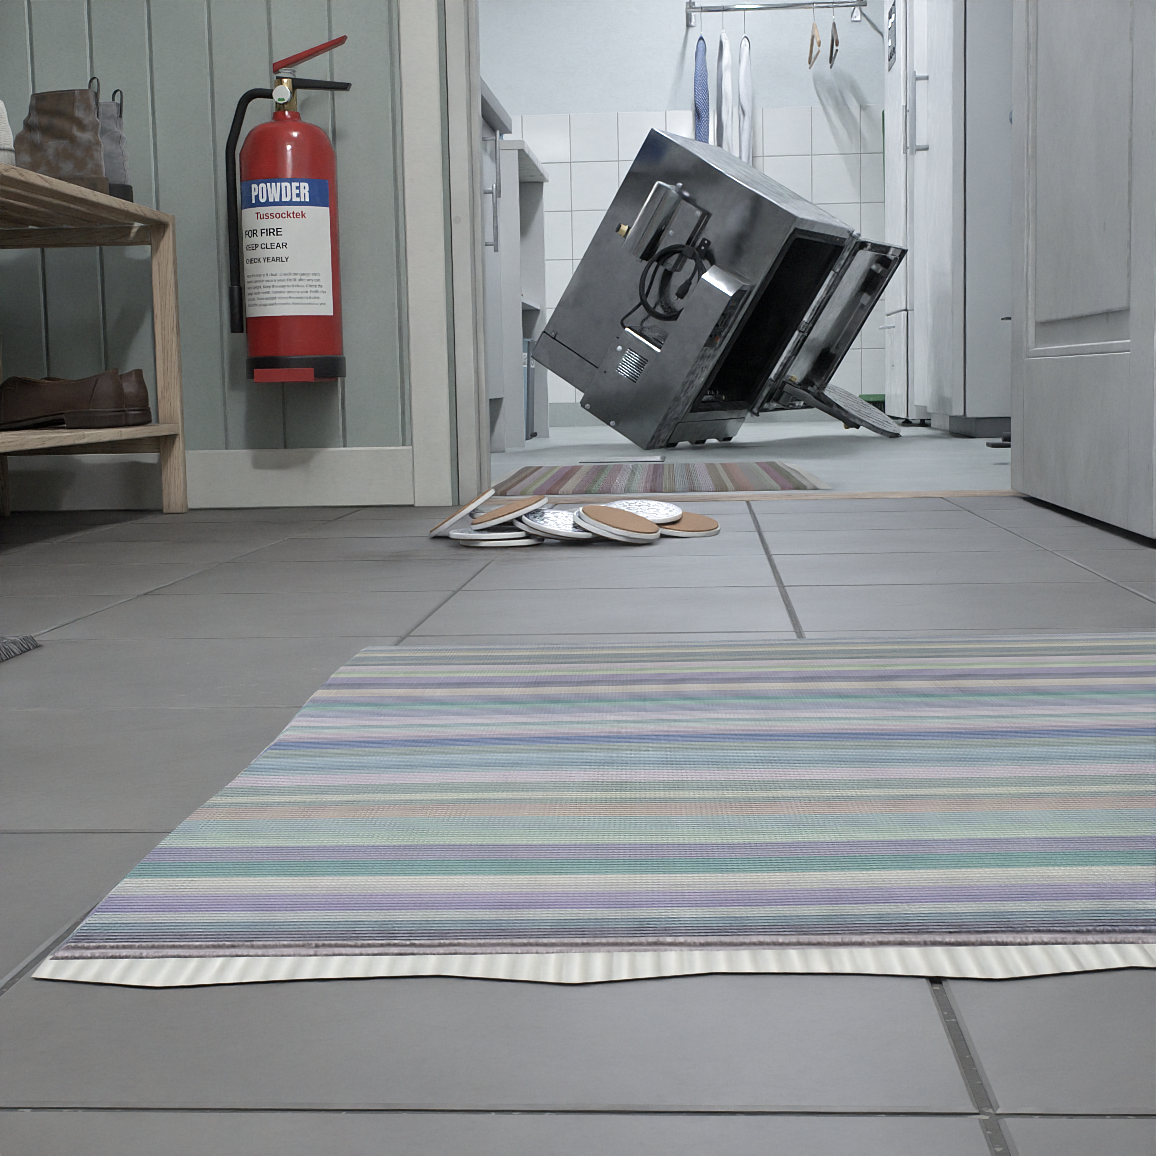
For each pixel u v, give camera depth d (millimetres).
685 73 7552
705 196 4854
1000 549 1970
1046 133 2521
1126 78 2049
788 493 2910
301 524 2548
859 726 963
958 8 5206
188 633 1433
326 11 2801
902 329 6532
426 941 609
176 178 2844
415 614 1521
